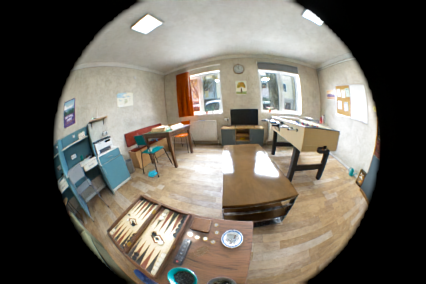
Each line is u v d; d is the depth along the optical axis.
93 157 0.742
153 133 1.786
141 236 0.315
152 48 1.172
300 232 0.485
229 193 0.707
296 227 0.563
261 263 0.347
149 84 2.280
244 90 2.474
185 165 2.044
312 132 0.798
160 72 2.535
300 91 2.004
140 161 1.900
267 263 0.328
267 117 2.570
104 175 0.968
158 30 0.698
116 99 1.370
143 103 2.228
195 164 2.065
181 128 2.069
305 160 1.685
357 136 0.528
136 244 0.246
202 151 2.710
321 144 0.793
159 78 2.618
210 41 1.424
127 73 1.423
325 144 0.771
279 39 1.000
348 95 0.571
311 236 0.366
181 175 1.705
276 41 1.111
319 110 1.958
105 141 1.010
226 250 0.314
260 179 0.813
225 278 0.143
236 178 0.872
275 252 0.408
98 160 0.849
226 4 0.338
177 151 2.835
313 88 1.794
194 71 2.564
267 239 0.567
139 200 0.602
